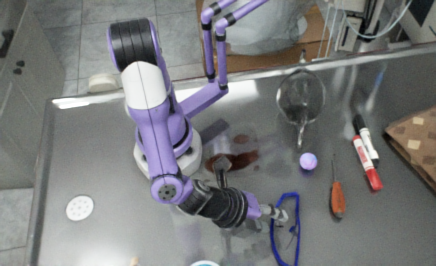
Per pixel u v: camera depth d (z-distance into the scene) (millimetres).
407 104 984
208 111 998
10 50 1839
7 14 1839
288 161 904
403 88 1014
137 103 526
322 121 966
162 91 536
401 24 2172
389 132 919
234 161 909
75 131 979
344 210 812
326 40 1977
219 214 635
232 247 794
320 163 898
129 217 842
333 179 873
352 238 796
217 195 619
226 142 942
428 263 764
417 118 927
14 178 1923
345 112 978
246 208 648
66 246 813
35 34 2091
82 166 920
